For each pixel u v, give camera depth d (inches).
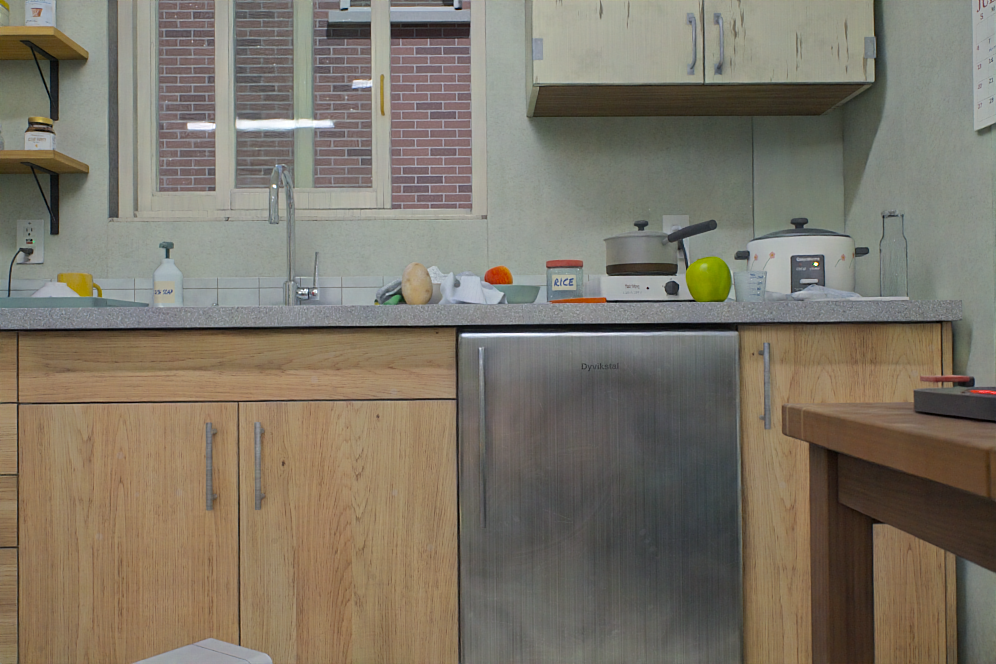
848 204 94.97
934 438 25.48
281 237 95.25
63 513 70.72
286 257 95.23
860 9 84.13
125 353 70.96
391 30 293.48
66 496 70.74
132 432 70.89
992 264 68.35
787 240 79.00
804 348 71.78
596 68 83.68
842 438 31.90
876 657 71.53
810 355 71.78
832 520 35.74
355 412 71.17
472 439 69.71
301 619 70.89
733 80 83.86
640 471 69.88
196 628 70.75
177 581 70.78
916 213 80.18
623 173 95.90
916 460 26.48
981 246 69.82
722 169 96.07
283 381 71.12
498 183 95.68
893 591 71.62
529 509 69.71
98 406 70.88
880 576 71.63
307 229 95.31
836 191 96.23
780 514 71.57
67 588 70.64
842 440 31.90
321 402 71.14
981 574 70.24
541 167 95.78
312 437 71.10
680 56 83.82
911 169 81.03
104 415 70.87
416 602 71.04
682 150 96.03
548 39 83.65
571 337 69.94
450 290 73.61
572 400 69.87
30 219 94.87
